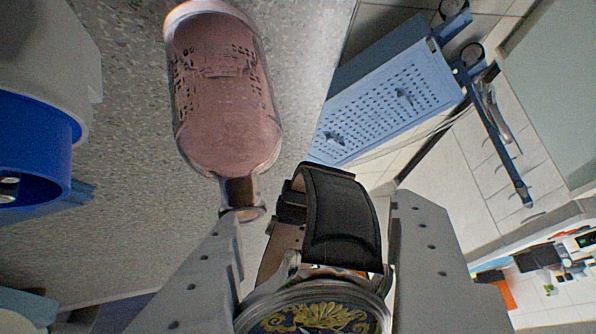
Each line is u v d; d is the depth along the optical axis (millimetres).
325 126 1566
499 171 1746
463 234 2044
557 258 1726
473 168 1910
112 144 263
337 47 232
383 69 1321
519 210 1660
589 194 1348
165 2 180
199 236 466
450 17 1269
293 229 130
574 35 1321
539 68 1452
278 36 212
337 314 90
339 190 96
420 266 79
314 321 90
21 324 409
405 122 1714
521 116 1598
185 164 308
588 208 1409
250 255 604
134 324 67
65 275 469
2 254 379
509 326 55
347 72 1377
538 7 1507
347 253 86
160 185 329
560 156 1404
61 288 507
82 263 448
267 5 193
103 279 520
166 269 554
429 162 2278
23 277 441
